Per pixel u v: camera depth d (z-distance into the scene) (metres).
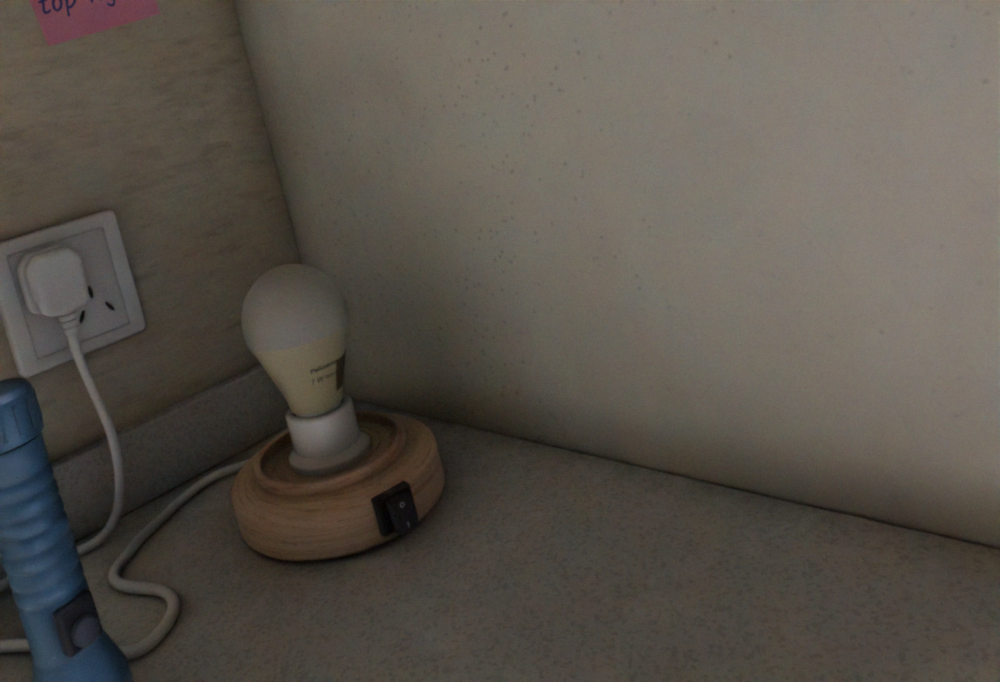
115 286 0.518
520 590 0.342
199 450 0.541
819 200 0.317
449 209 0.479
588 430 0.440
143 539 0.465
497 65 0.424
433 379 0.532
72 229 0.503
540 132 0.413
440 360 0.521
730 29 0.327
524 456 0.456
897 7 0.281
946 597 0.281
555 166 0.412
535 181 0.424
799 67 0.310
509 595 0.341
